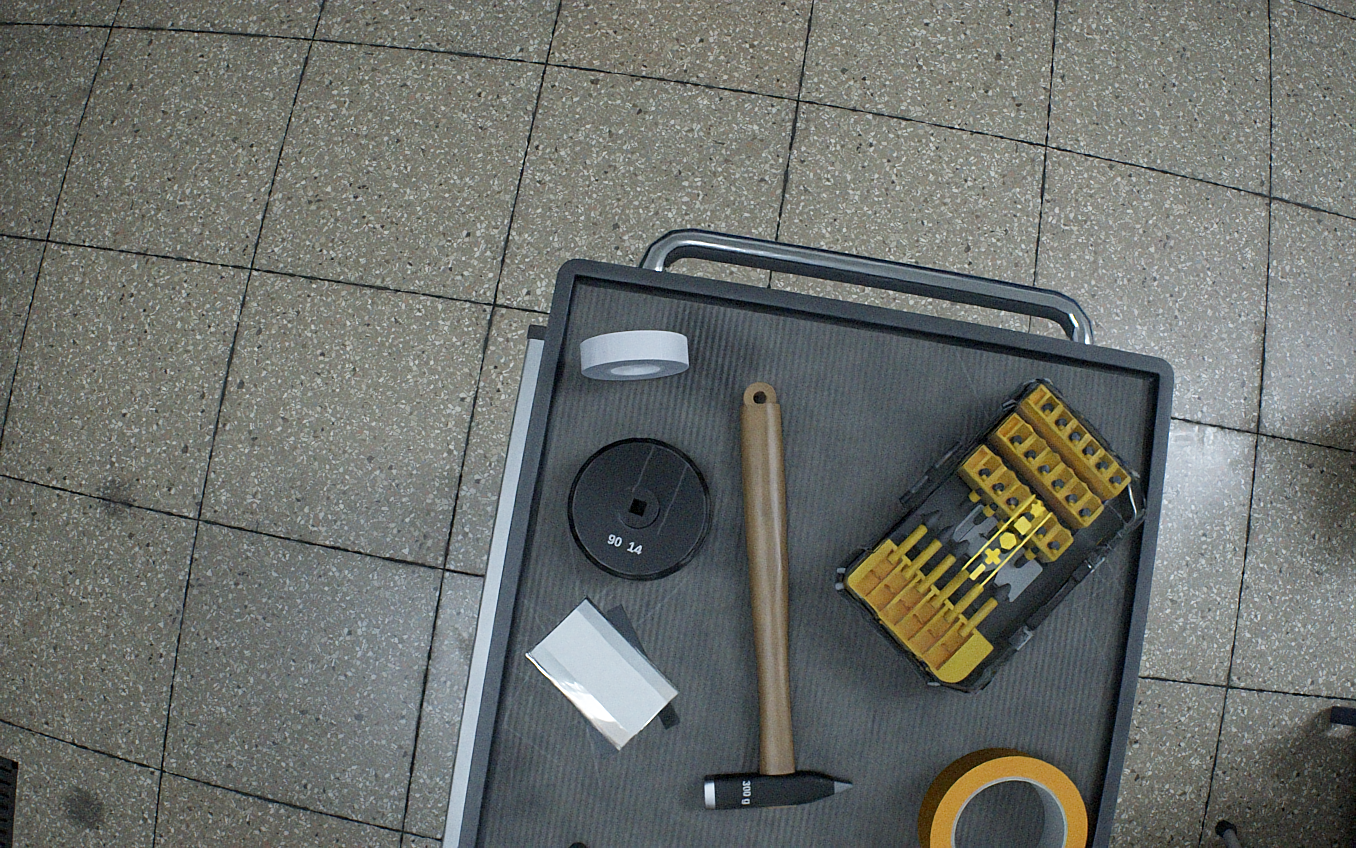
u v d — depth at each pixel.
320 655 1.759
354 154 1.875
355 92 1.891
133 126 1.886
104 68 1.903
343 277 1.845
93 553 1.779
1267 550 1.784
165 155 1.877
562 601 0.847
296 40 1.906
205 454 1.803
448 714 1.748
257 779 1.730
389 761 1.736
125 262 1.850
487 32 1.906
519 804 0.826
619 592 0.848
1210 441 1.810
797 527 0.855
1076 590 0.848
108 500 1.792
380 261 1.849
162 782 1.727
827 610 0.847
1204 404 1.818
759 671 0.826
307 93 1.891
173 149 1.878
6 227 1.860
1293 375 1.826
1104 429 0.866
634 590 0.848
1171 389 0.857
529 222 1.858
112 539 1.783
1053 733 0.833
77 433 1.808
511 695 0.837
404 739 1.742
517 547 0.840
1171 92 1.896
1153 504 0.845
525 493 0.845
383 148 1.876
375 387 1.819
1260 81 1.902
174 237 1.856
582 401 0.868
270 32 1.909
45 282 1.845
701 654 0.842
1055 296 0.947
